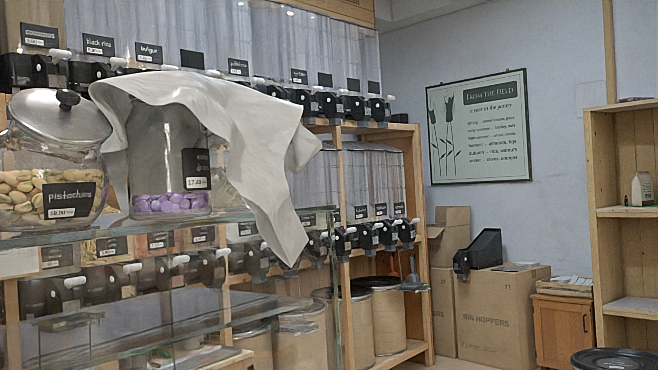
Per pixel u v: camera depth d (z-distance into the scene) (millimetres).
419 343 4322
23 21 2146
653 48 3829
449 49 4939
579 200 4214
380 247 3908
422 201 4360
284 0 3704
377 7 4939
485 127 4703
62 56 2109
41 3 2199
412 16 4952
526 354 4121
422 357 4421
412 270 4397
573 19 4187
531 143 4453
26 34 2144
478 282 4306
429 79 5100
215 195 933
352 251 3666
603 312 3752
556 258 4357
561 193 4305
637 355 2551
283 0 3697
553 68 4305
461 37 4850
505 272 4146
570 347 3908
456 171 4919
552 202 4357
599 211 3736
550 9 4303
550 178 4360
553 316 3980
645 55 3864
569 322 3904
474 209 4837
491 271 4221
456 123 4897
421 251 4340
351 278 4431
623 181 3950
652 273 3851
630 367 2429
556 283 3987
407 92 5279
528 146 4445
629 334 3973
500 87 4592
